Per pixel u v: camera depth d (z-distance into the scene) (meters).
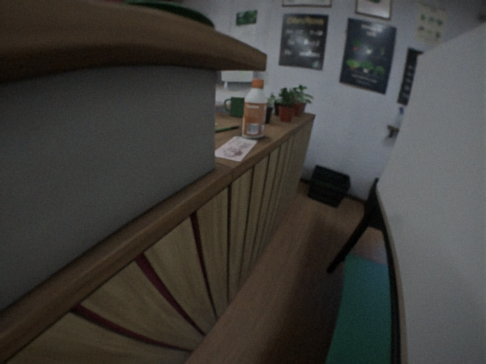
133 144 0.144
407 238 0.308
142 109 0.140
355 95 1.333
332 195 1.574
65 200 0.094
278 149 0.534
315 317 0.722
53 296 0.068
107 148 0.121
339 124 1.544
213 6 1.561
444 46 0.197
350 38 1.091
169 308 0.247
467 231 0.128
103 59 0.070
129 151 0.143
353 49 1.129
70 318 0.080
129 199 0.157
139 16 0.054
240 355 0.548
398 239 0.349
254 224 0.576
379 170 1.480
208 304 0.438
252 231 0.586
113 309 0.133
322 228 1.371
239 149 0.379
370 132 1.395
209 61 0.132
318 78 1.454
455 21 0.448
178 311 0.304
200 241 0.287
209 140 0.251
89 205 0.116
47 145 0.072
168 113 0.169
